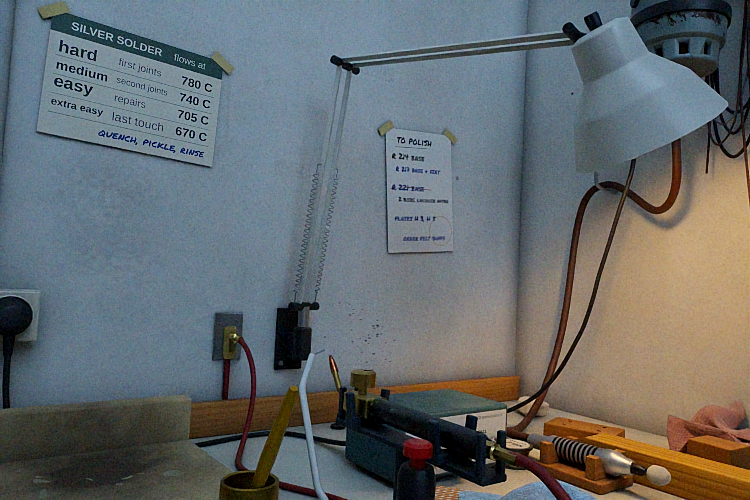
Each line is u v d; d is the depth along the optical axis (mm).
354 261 931
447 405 666
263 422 809
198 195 785
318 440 755
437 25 1044
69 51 693
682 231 902
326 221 836
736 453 653
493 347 1116
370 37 957
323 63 903
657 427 912
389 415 429
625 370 962
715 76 858
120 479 515
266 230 843
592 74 587
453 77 1065
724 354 840
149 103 746
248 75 830
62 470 530
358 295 935
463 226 1074
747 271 824
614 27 567
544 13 1154
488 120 1118
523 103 1178
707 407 793
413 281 1002
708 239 870
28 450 557
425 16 1028
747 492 574
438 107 1043
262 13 844
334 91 812
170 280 761
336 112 916
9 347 603
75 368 695
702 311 869
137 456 580
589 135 588
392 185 974
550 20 1141
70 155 695
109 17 723
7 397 599
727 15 765
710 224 869
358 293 935
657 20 776
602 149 576
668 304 912
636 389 944
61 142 690
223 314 799
